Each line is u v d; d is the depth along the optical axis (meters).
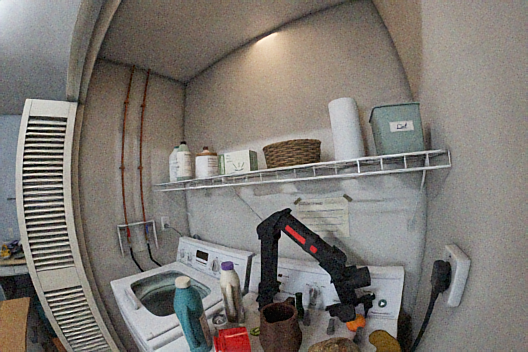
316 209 0.851
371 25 0.641
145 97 1.129
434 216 0.475
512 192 0.100
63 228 0.567
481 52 0.105
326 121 0.816
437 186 0.446
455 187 0.309
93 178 0.830
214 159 0.945
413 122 0.413
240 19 0.842
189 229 1.448
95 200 0.832
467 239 0.231
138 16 0.608
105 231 0.864
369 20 0.641
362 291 0.552
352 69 0.728
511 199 0.102
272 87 0.972
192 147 1.390
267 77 0.989
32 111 0.384
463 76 0.184
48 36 0.324
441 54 0.236
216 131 1.227
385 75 0.646
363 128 0.724
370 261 0.707
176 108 1.407
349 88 0.745
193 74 1.363
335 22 0.742
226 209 1.183
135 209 1.073
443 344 0.188
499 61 0.075
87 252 0.728
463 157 0.257
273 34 0.958
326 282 0.639
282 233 0.957
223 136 1.188
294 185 0.915
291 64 0.902
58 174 0.560
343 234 0.779
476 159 0.203
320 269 0.670
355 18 0.679
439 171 0.421
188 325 0.361
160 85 1.262
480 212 0.190
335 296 0.599
